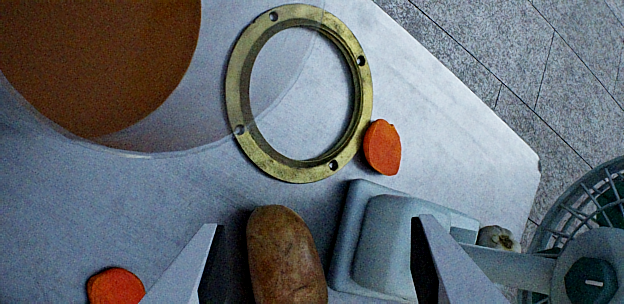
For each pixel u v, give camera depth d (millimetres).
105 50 249
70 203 358
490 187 576
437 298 137
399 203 437
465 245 393
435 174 532
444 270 135
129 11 254
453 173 545
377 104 492
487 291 125
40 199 348
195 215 406
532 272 345
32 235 345
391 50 498
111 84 251
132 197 381
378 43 490
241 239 427
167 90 265
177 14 266
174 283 136
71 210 359
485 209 573
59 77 238
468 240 472
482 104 566
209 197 412
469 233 473
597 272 288
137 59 257
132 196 381
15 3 226
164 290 133
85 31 243
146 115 260
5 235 336
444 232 153
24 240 342
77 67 242
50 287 352
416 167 518
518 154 600
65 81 240
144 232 386
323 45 460
